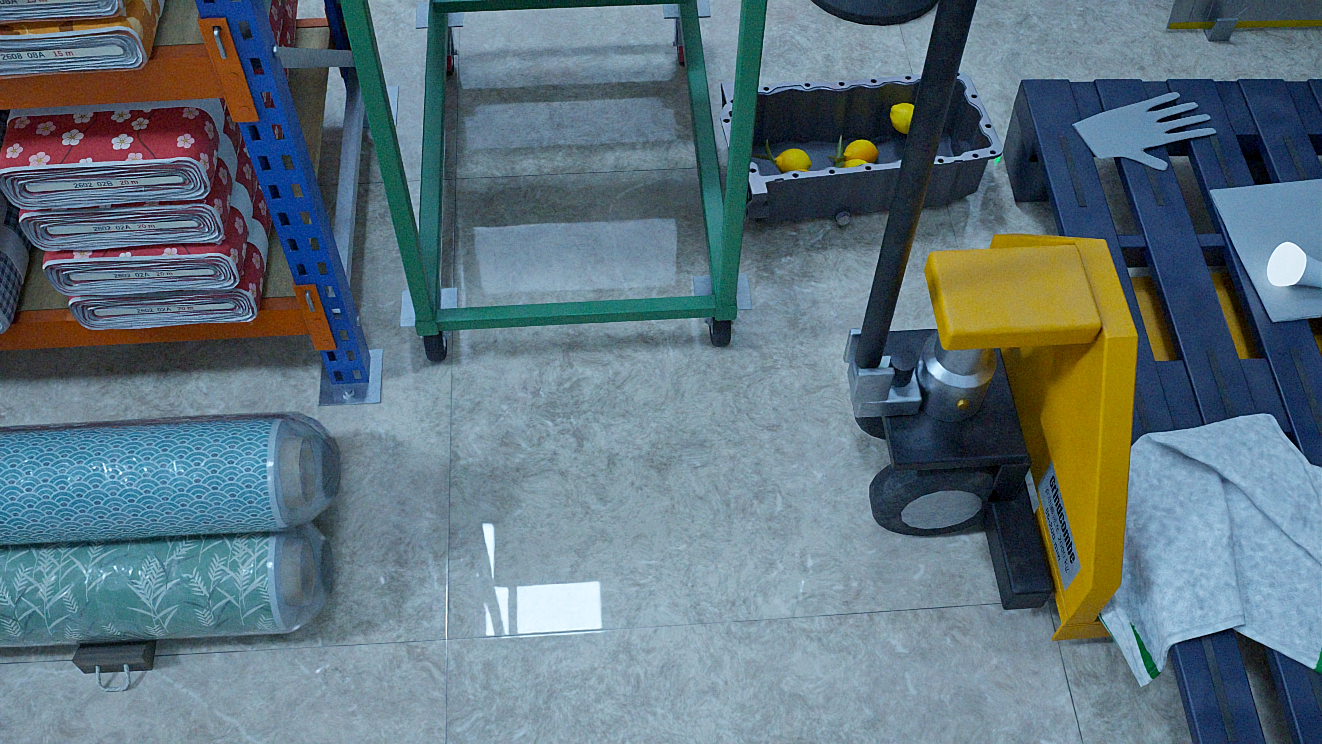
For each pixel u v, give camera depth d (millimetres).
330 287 1808
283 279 1742
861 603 1703
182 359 1897
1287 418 1687
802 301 1978
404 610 1685
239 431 1529
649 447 1829
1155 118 1978
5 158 1438
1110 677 1651
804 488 1797
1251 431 1644
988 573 1730
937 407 1583
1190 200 2110
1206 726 1448
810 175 1944
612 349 1921
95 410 1844
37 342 1731
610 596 1702
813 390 1888
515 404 1865
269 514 1520
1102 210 1876
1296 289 1797
